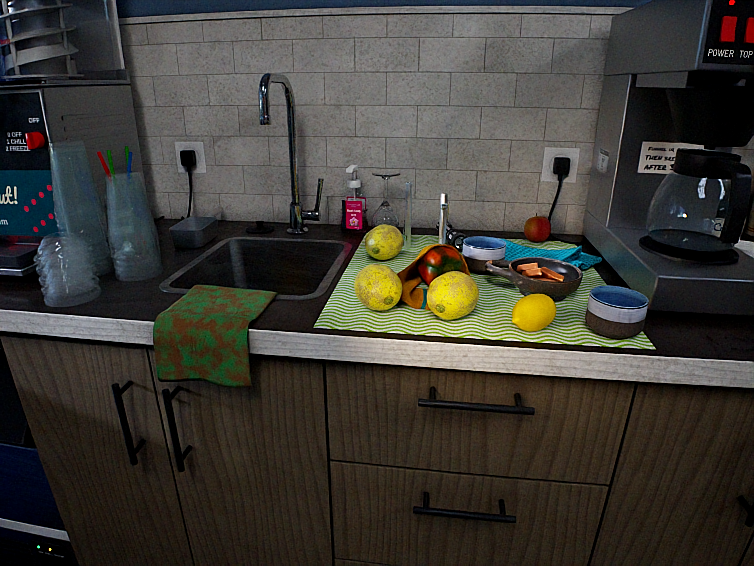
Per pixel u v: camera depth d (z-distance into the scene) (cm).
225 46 117.0
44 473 98.7
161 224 130.5
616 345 69.0
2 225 102.2
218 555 98.2
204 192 131.7
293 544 93.6
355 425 80.7
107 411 87.9
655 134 91.8
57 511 102.7
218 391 82.3
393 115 117.5
